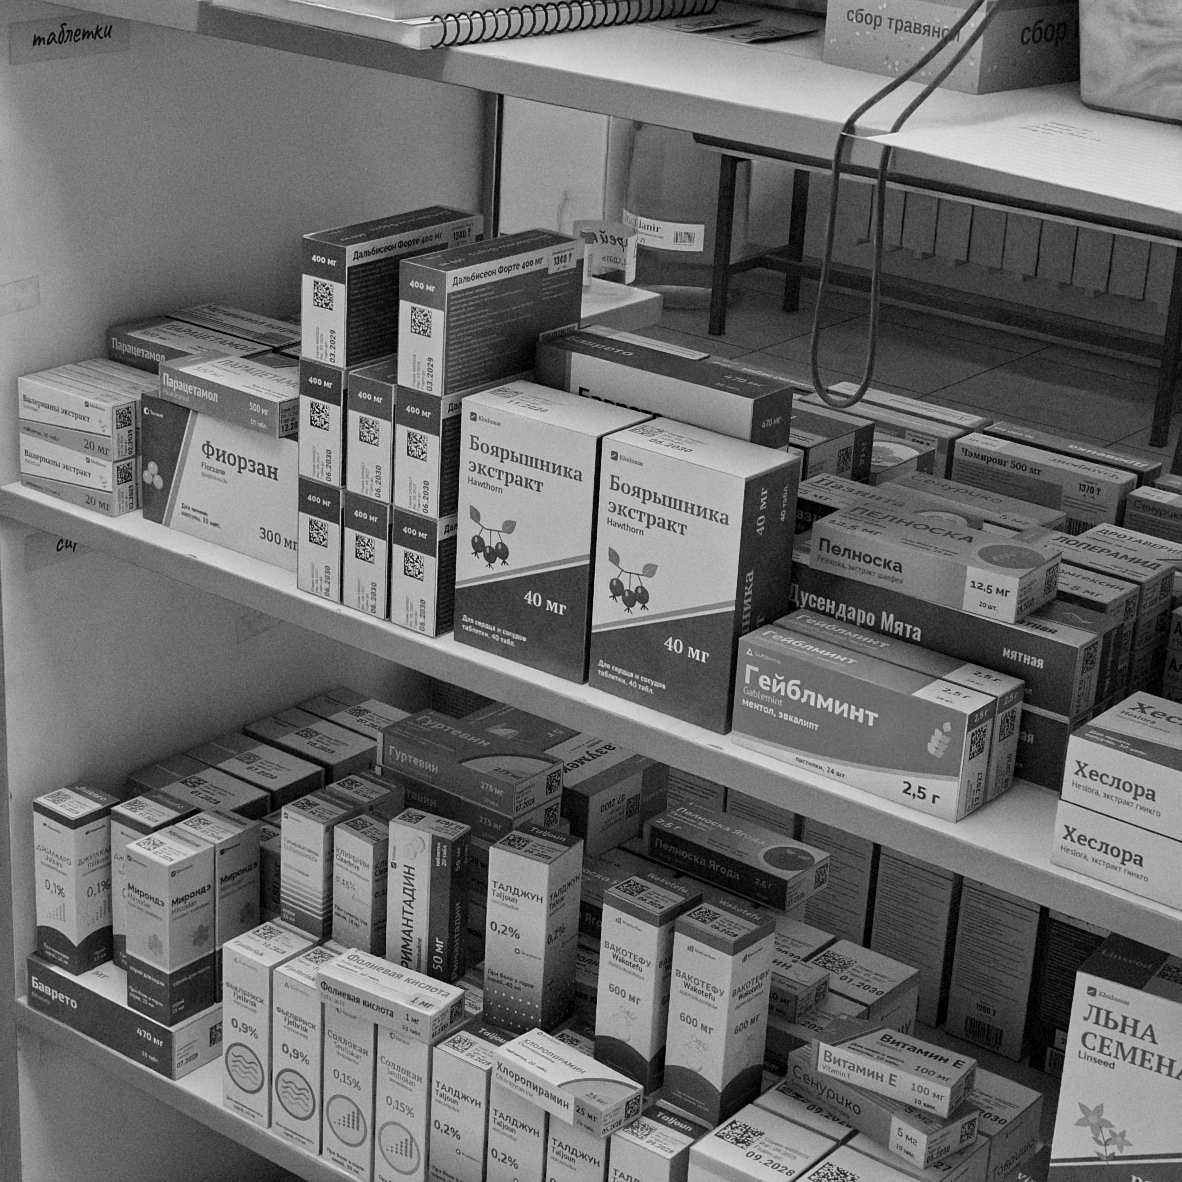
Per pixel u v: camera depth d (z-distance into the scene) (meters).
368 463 1.246
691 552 1.144
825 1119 1.254
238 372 1.337
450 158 1.659
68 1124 1.613
